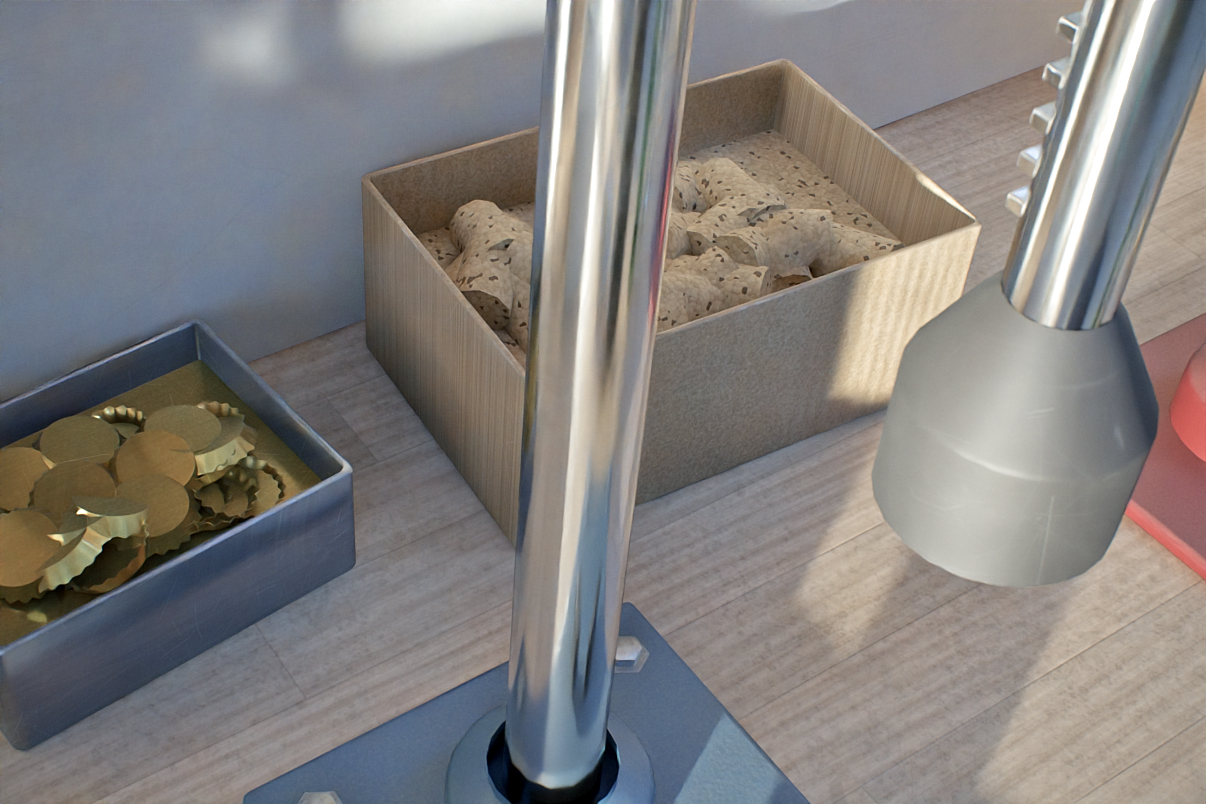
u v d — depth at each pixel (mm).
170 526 558
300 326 686
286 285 668
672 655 578
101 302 619
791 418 656
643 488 632
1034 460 260
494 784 535
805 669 588
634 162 342
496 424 594
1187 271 772
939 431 265
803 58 773
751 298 624
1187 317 747
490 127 682
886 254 625
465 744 516
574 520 413
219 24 578
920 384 270
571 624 440
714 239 637
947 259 645
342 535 589
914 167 667
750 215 655
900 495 280
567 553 421
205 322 655
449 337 607
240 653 575
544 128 347
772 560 624
